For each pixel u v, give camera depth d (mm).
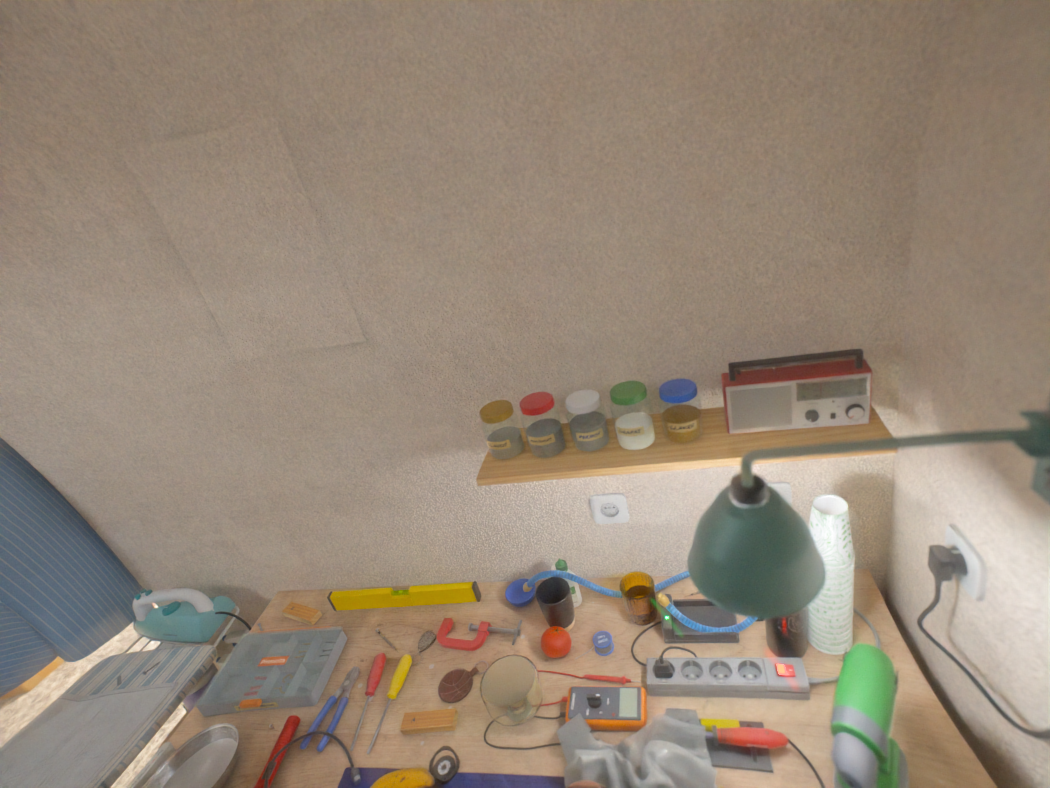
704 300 1003
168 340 1237
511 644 1252
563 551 1361
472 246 1022
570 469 1028
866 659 830
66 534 1573
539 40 850
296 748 1157
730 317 1010
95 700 1442
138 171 1057
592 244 985
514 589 1371
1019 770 930
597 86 867
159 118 1003
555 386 1138
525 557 1392
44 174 1092
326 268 1091
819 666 1057
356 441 1294
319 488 1386
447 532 1392
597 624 1247
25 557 1504
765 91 835
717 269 973
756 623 1162
